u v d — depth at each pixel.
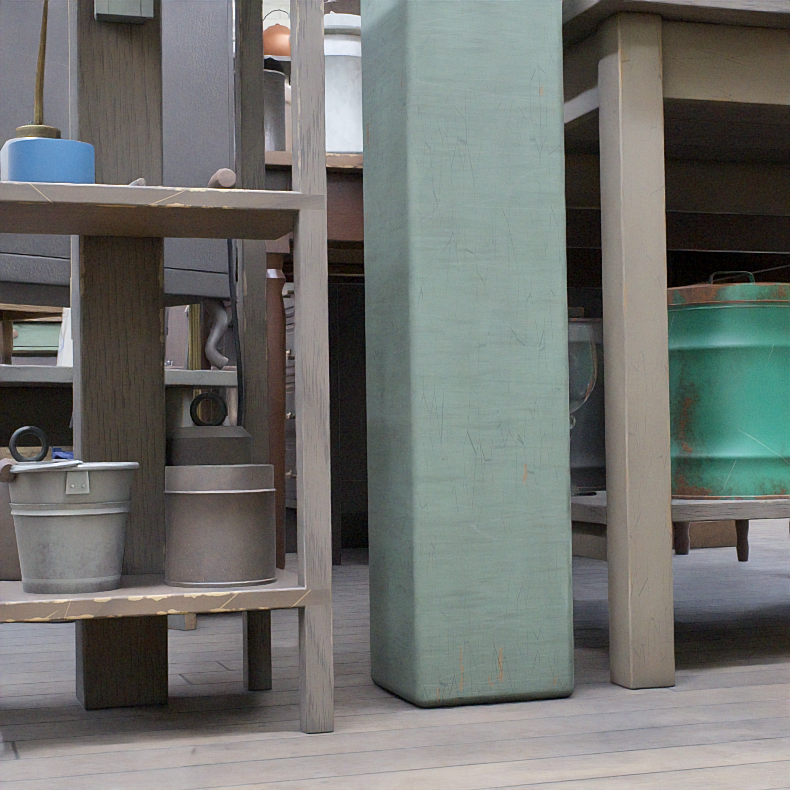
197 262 2.243
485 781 1.223
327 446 1.441
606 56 1.690
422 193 1.558
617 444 1.670
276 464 2.462
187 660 1.913
